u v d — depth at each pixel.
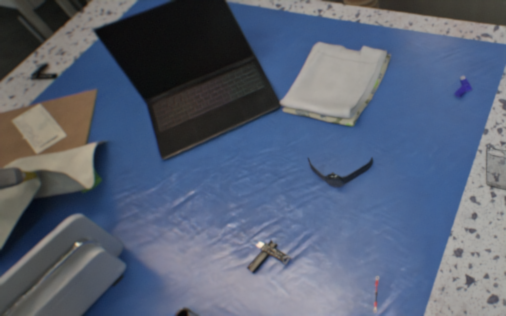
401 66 1.344
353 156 1.180
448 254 1.001
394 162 1.154
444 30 1.410
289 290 0.999
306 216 1.097
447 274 0.977
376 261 1.011
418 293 0.961
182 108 1.338
